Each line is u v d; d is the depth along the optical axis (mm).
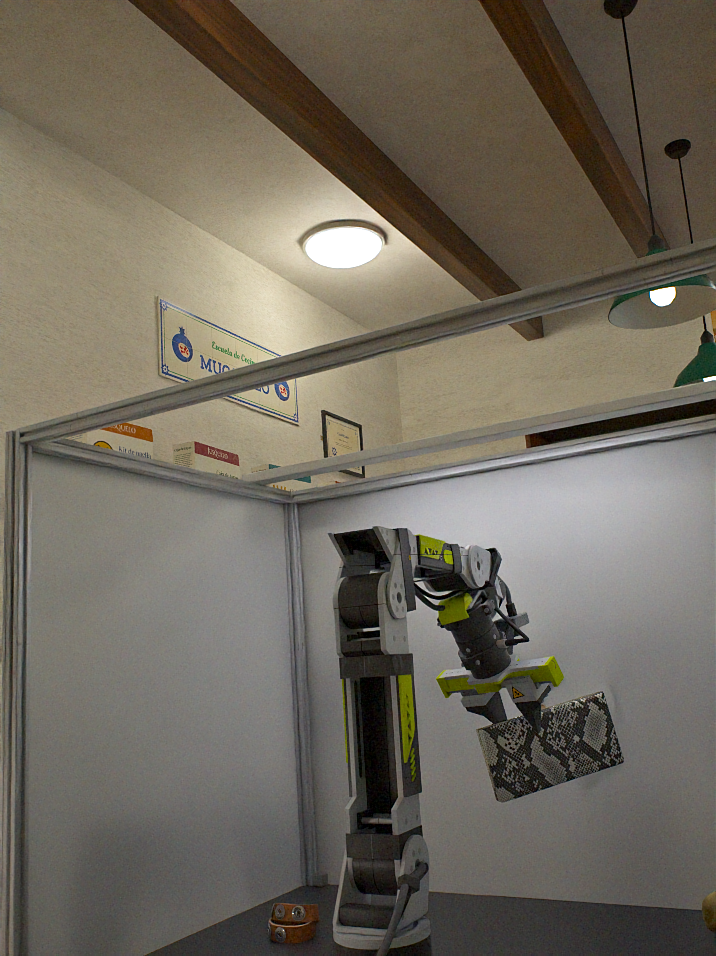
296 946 1128
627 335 4316
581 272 4159
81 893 1064
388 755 924
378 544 932
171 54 2518
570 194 3441
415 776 899
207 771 1291
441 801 1364
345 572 964
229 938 1181
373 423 4566
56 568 1109
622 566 1279
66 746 1079
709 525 1227
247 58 2364
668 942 1048
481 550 1163
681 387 1139
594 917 1165
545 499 1351
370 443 4501
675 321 2360
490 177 3279
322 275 4004
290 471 1428
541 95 2556
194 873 1234
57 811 1053
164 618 1263
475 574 1130
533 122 2957
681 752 1204
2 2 2285
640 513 1277
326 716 1487
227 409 3473
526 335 4479
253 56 2393
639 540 1272
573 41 2577
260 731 1413
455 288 4243
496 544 1380
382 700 937
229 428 3465
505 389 4590
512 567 1361
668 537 1252
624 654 1260
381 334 830
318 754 1484
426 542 1008
